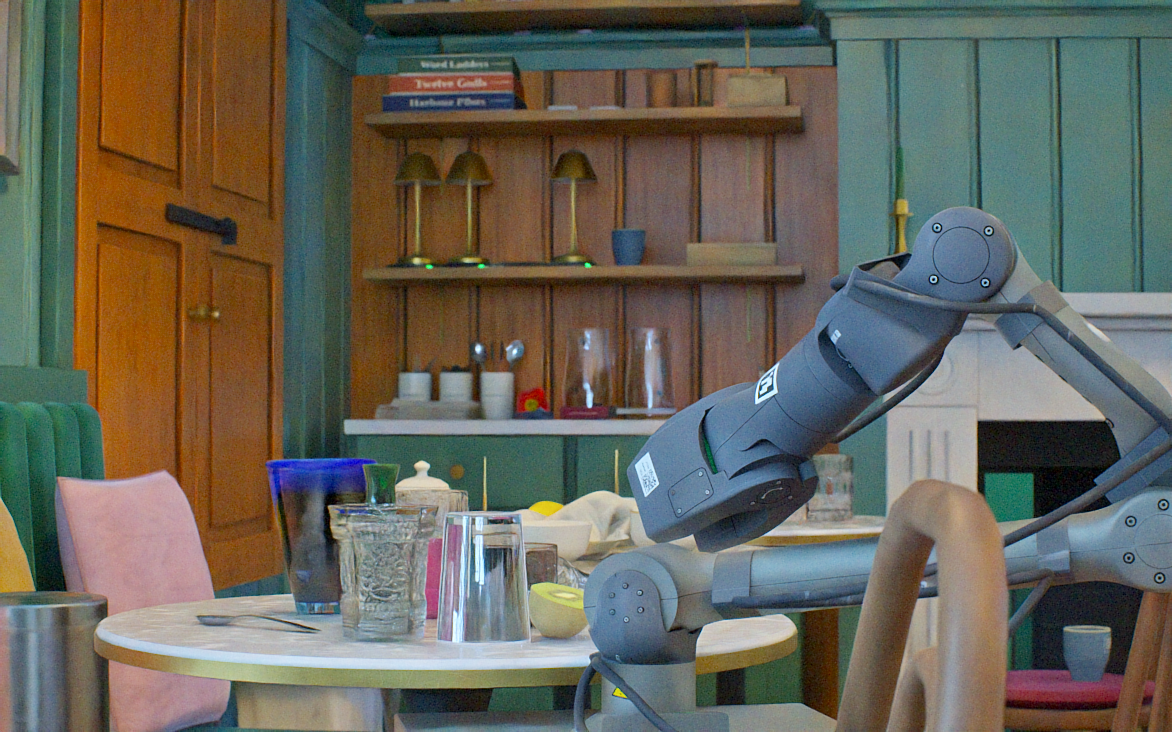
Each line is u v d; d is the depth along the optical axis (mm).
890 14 4474
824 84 4862
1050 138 4456
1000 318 1375
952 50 4479
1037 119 4454
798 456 1476
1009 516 4430
